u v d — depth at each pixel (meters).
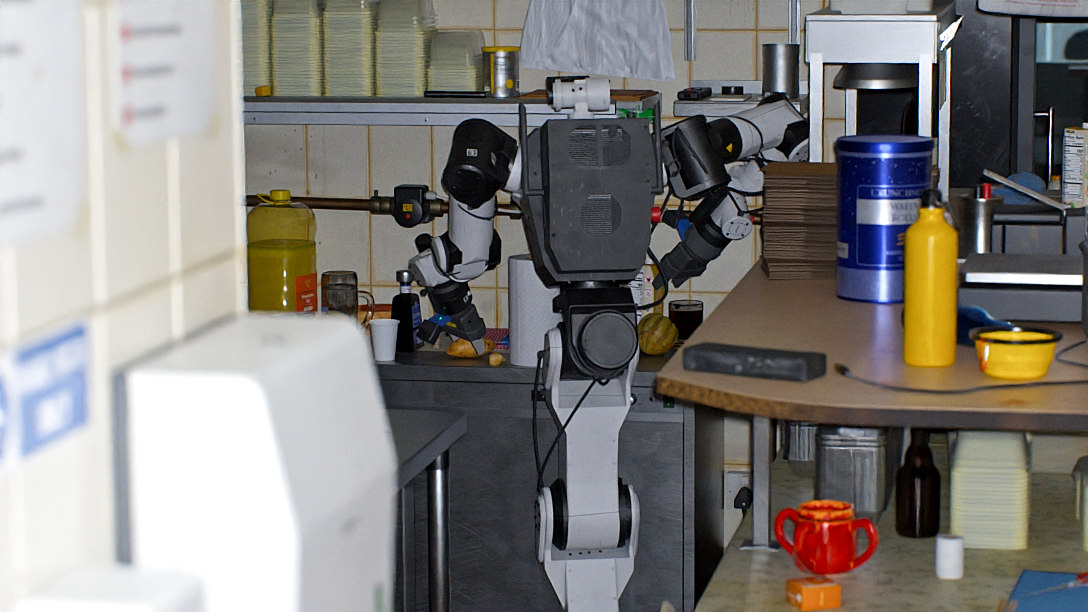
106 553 1.758
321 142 6.238
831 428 4.169
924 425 3.382
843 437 3.988
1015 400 3.424
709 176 5.175
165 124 1.850
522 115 5.082
